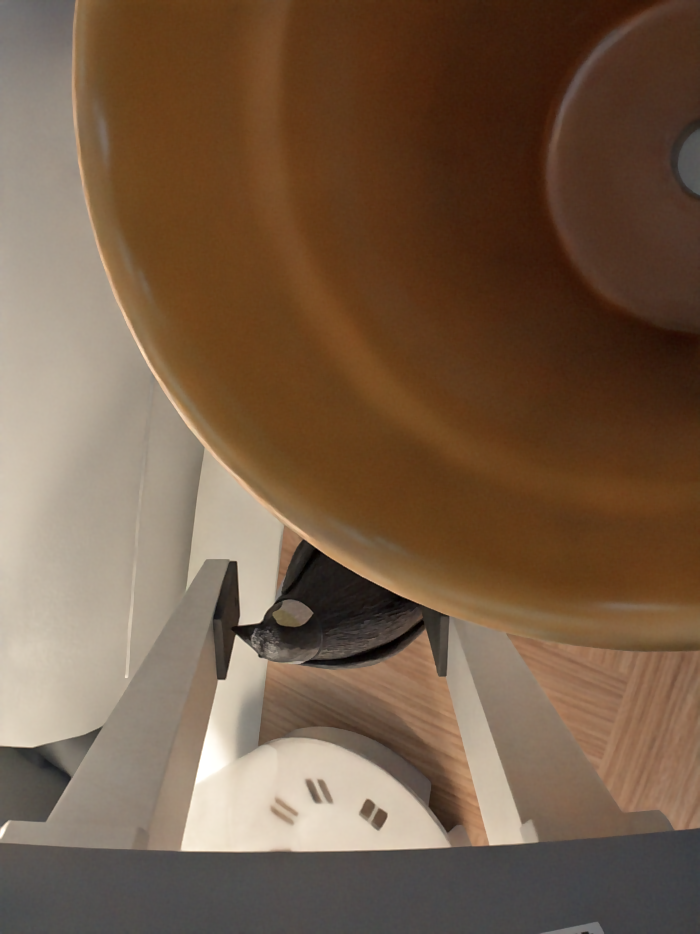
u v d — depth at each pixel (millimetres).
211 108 120
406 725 246
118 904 70
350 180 139
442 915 69
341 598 180
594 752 213
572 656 212
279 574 265
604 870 74
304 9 124
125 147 107
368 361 124
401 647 199
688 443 112
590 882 73
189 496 247
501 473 112
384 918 69
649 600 76
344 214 136
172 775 118
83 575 212
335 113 135
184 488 240
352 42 134
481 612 82
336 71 133
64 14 148
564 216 185
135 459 212
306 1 124
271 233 127
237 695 290
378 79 141
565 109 181
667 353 164
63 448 193
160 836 108
